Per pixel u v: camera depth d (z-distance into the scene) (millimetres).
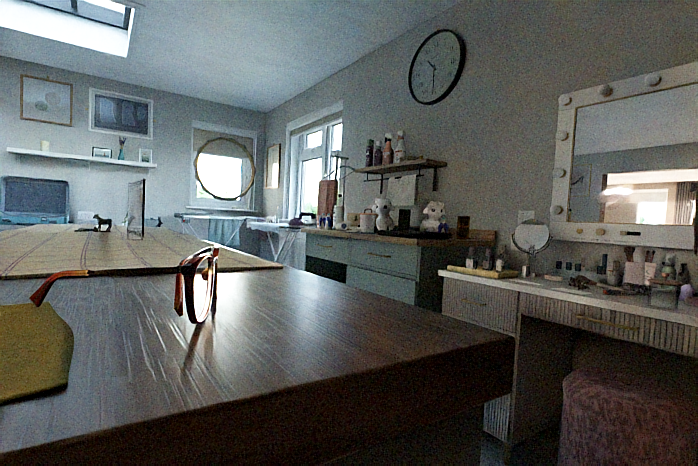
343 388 168
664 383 1411
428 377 200
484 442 1655
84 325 222
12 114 3617
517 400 1451
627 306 1113
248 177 5145
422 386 197
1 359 166
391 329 247
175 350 190
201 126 4609
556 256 1806
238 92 4261
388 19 2570
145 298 298
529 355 1478
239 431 142
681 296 1228
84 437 115
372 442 180
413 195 2414
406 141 2709
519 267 1964
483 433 1727
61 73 3804
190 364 173
